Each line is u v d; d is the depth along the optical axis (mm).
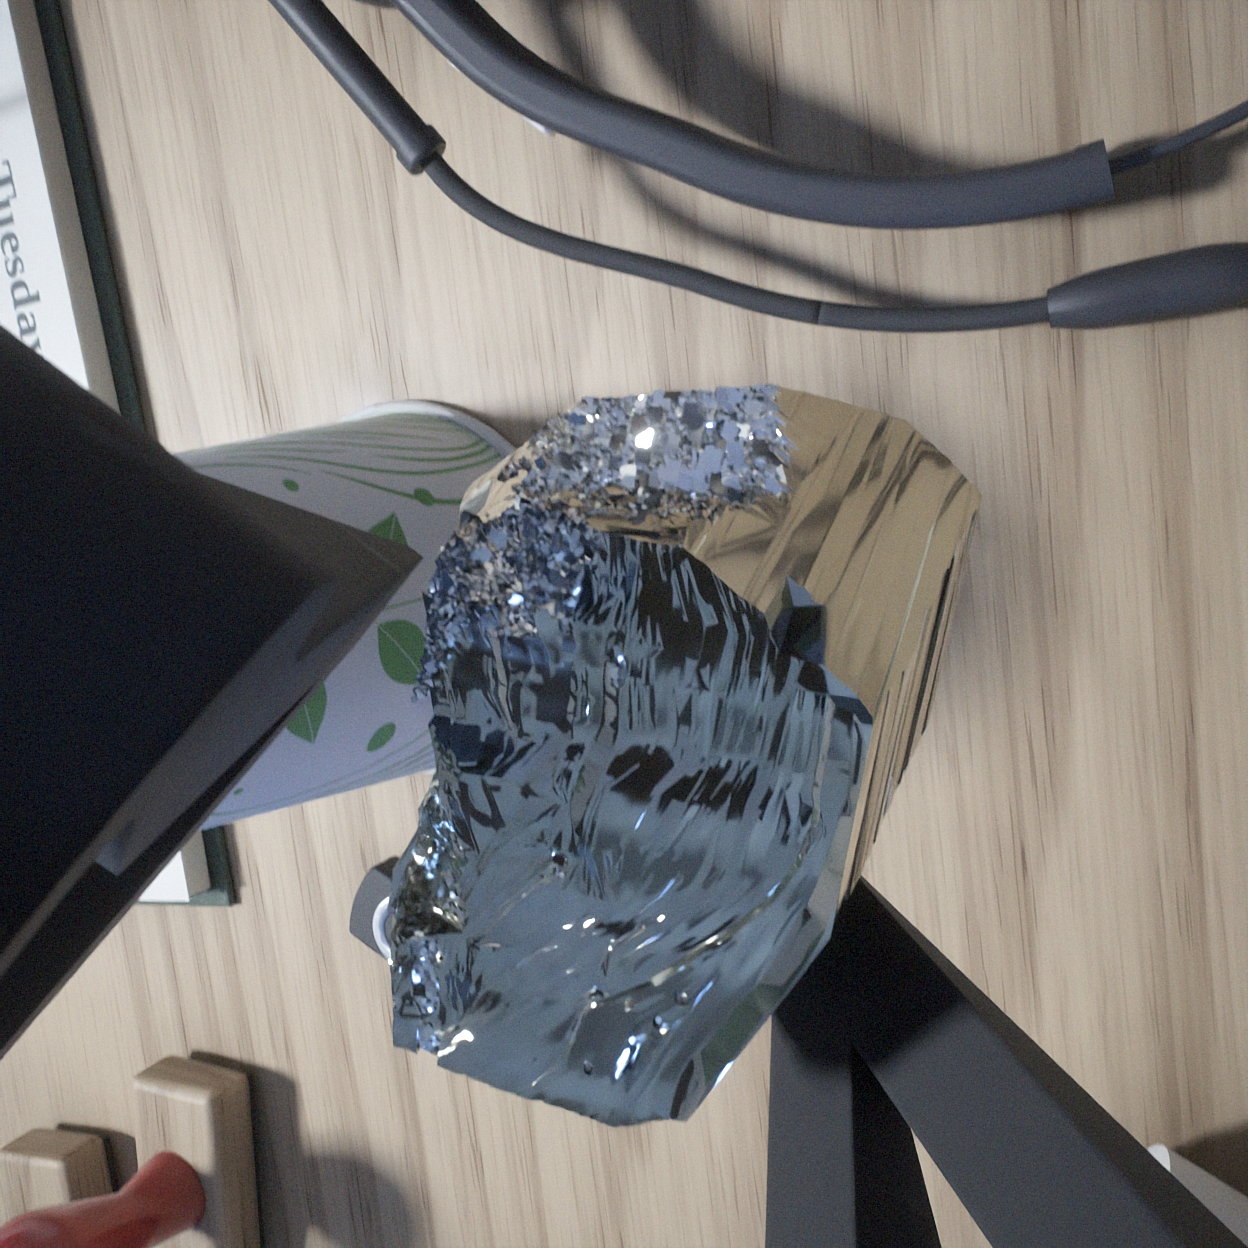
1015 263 205
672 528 73
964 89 204
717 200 226
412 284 258
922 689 99
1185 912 210
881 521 88
